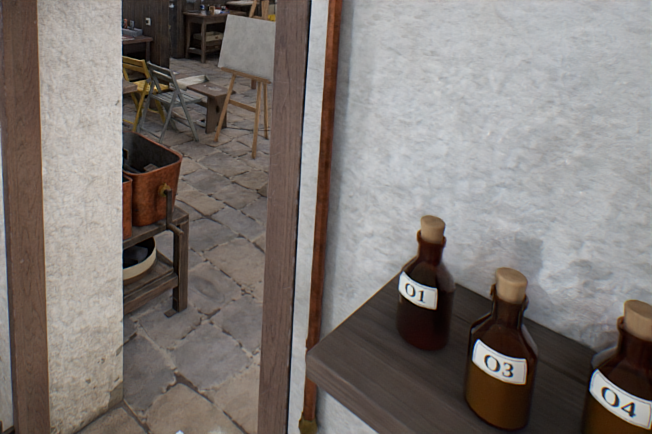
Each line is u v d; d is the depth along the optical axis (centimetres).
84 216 185.5
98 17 178.4
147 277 253.2
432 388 40.5
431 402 39.2
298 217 70.4
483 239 51.8
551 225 47.1
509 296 36.7
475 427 37.3
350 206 63.5
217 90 523.4
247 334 249.1
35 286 168.8
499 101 49.5
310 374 43.5
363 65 60.4
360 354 43.7
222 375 224.6
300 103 67.7
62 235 180.2
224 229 342.2
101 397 202.6
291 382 73.9
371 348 44.4
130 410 206.6
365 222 62.0
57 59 169.7
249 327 253.8
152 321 255.6
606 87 43.1
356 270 63.7
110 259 196.5
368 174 61.1
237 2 923.6
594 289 45.1
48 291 179.4
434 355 43.9
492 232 51.1
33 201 164.1
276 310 74.6
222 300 272.8
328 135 62.3
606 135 43.4
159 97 494.7
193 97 498.5
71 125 176.5
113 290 199.6
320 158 63.2
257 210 369.1
